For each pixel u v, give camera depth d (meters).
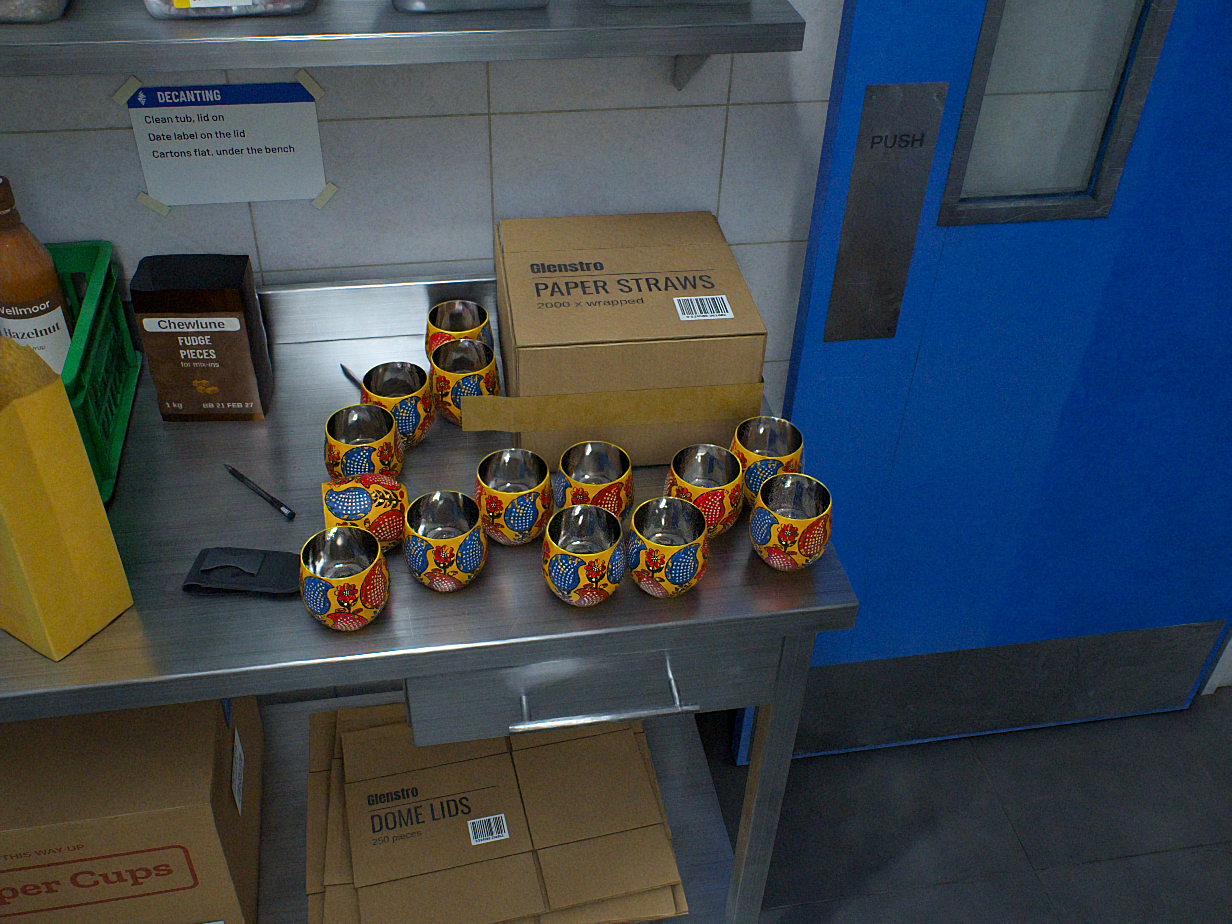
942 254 1.520
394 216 1.514
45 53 1.083
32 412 1.008
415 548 1.174
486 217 1.538
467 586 1.230
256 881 1.701
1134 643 2.115
